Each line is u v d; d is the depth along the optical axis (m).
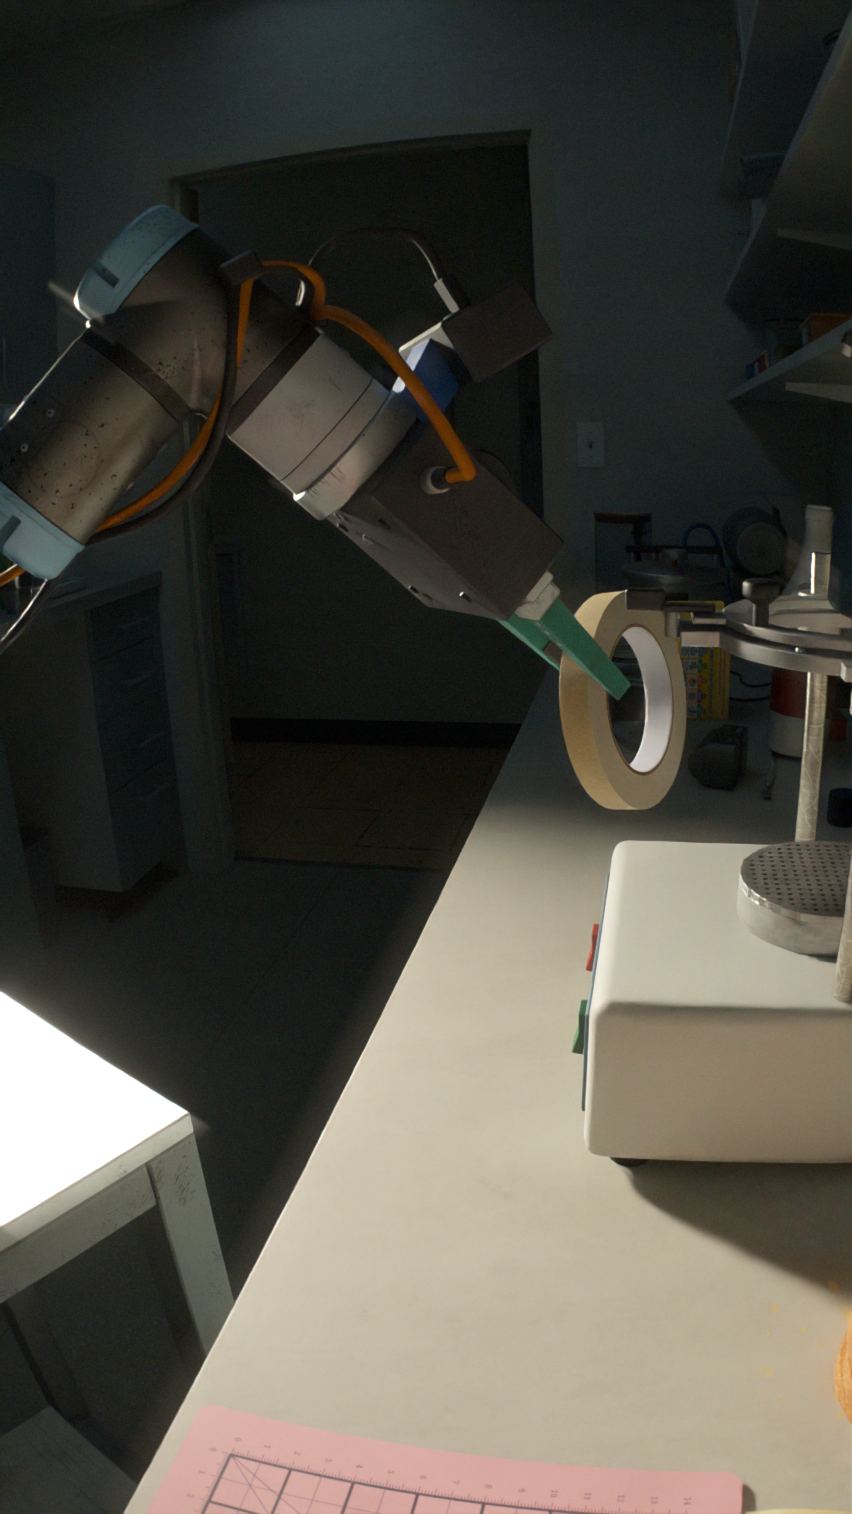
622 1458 0.312
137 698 2.656
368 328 0.356
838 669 0.417
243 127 2.270
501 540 0.415
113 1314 1.341
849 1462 0.290
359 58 2.148
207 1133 1.803
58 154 2.388
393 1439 0.330
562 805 0.997
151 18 2.200
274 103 2.232
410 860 3.023
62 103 2.333
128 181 2.379
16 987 2.106
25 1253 0.473
